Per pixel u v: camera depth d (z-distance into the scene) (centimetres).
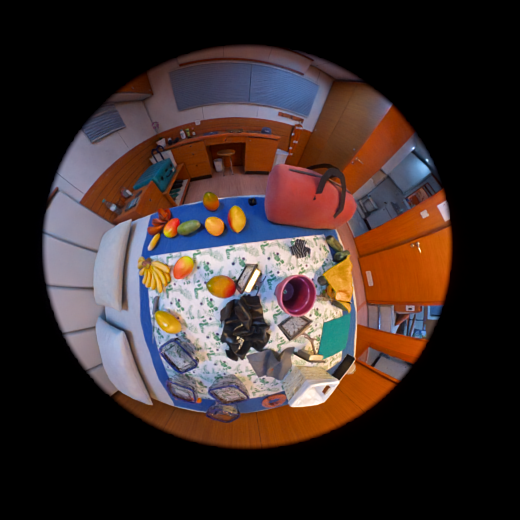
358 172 63.1
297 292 33.6
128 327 22.1
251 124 88.0
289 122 80.5
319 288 37.7
